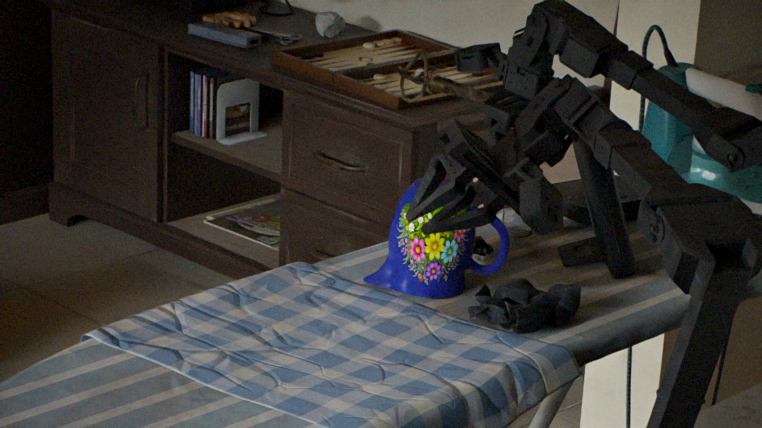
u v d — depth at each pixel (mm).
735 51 3384
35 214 5339
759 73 3437
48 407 2233
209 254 4953
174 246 5030
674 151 2992
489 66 2718
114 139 5097
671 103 2588
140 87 4972
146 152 5020
